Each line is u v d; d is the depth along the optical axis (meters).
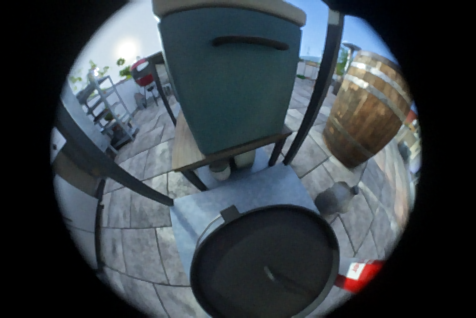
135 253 0.244
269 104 0.225
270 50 0.121
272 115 0.257
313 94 0.185
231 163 0.573
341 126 0.494
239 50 0.113
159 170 0.671
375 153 0.298
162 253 0.305
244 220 0.168
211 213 0.324
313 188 0.526
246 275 0.093
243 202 0.347
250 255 0.121
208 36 0.082
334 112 0.558
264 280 0.082
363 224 0.244
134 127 1.021
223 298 0.058
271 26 0.080
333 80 2.914
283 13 0.055
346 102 0.394
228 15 0.059
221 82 0.152
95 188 0.394
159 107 1.573
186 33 0.067
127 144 0.945
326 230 0.122
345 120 0.445
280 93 0.208
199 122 0.200
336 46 0.063
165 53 0.082
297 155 0.700
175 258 0.302
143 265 0.207
